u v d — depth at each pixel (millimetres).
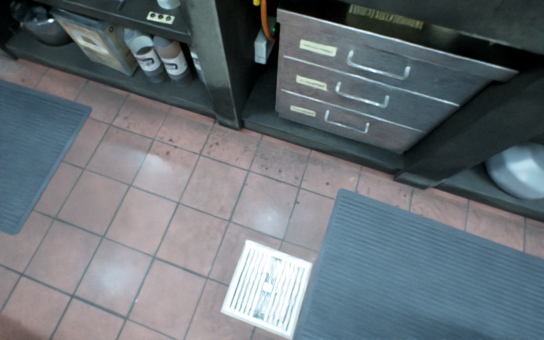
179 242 982
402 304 912
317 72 746
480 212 1013
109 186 1050
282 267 954
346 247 971
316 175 1063
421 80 651
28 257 966
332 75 737
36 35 1117
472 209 1018
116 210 1020
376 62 648
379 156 1002
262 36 925
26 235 991
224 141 1110
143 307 913
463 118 690
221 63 750
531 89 505
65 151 1095
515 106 552
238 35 762
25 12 1065
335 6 590
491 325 888
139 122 1140
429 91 673
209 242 982
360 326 891
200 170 1070
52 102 1169
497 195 953
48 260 962
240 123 1090
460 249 969
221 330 891
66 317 904
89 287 934
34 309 912
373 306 908
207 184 1052
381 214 1007
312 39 650
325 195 1037
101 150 1099
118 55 1015
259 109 1067
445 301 912
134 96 1181
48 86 1200
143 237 988
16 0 1092
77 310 911
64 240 985
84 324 897
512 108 559
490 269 947
